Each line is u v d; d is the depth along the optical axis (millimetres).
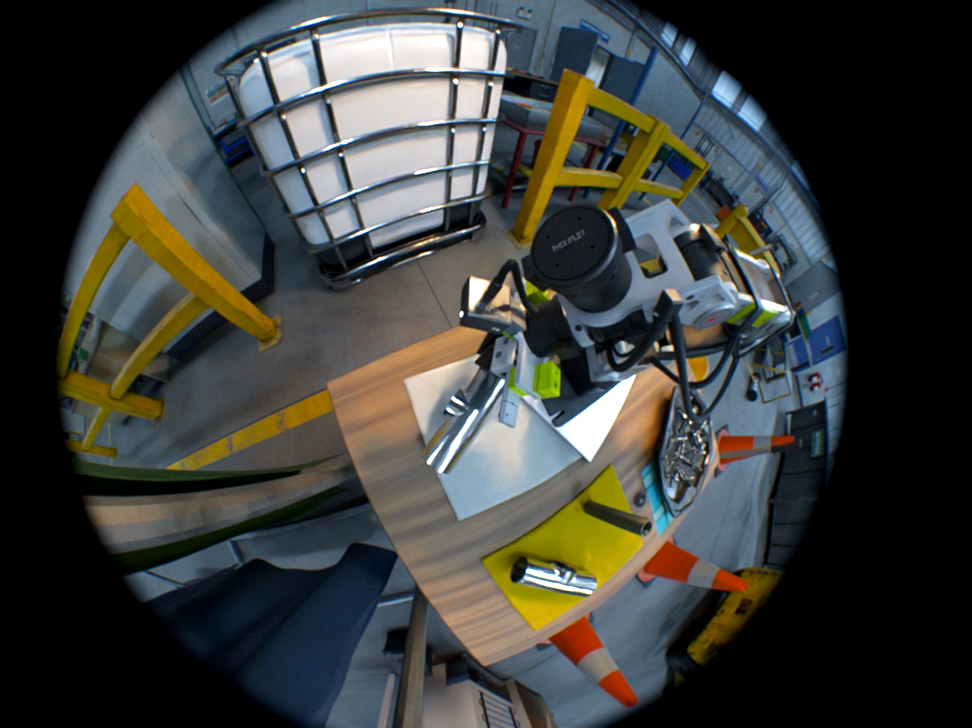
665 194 1226
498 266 1246
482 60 346
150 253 256
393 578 714
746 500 723
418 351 404
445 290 1173
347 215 787
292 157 449
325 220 733
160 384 858
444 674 408
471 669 456
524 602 257
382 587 362
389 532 303
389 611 641
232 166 2066
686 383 110
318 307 1111
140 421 715
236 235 756
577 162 1516
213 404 888
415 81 384
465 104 519
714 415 1017
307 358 1019
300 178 534
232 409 896
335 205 714
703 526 730
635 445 363
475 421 288
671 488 325
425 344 409
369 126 487
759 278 84
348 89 332
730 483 818
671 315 94
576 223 113
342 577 373
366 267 1076
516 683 411
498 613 251
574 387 366
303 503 398
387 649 457
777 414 1036
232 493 116
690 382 149
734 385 1118
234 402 909
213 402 891
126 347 479
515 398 229
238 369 970
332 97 334
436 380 386
